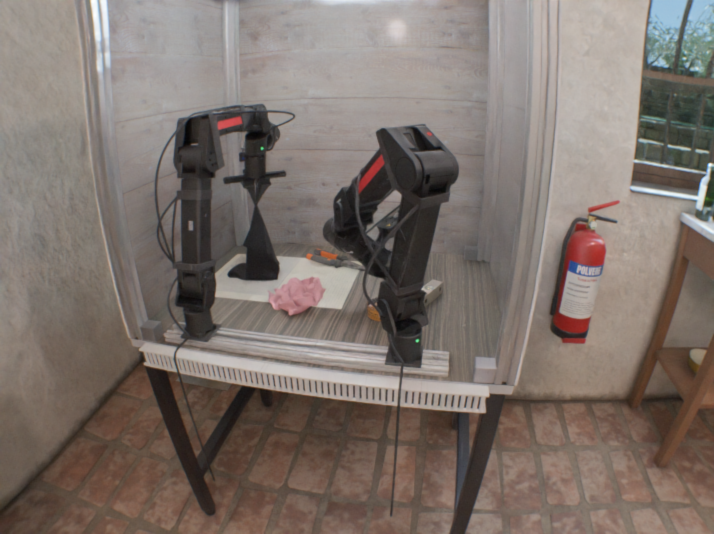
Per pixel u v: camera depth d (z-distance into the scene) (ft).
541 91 1.839
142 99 2.808
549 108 1.840
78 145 4.698
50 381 4.405
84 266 5.097
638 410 5.238
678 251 4.374
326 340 3.013
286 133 4.260
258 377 2.717
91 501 3.856
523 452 4.816
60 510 3.692
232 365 2.736
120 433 4.952
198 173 2.594
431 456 4.868
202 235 2.736
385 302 2.522
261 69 4.014
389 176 2.178
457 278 3.944
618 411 5.296
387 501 4.270
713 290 4.578
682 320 4.838
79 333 5.016
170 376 6.215
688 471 4.090
